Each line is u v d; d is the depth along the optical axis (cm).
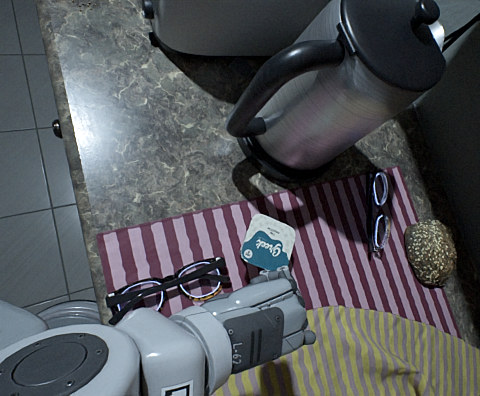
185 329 14.7
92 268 33.2
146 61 40.6
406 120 57.8
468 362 49.2
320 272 43.1
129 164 36.7
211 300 16.8
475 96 49.8
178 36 38.3
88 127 35.9
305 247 43.1
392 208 51.1
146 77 40.1
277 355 17.4
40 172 112.6
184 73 42.4
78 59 37.3
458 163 54.5
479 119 50.0
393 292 47.1
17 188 108.7
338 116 29.8
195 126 41.1
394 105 27.6
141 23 41.7
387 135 54.9
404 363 41.9
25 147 112.6
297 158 38.6
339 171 48.7
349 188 48.6
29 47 121.2
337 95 27.8
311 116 31.4
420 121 58.7
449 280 52.3
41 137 115.4
